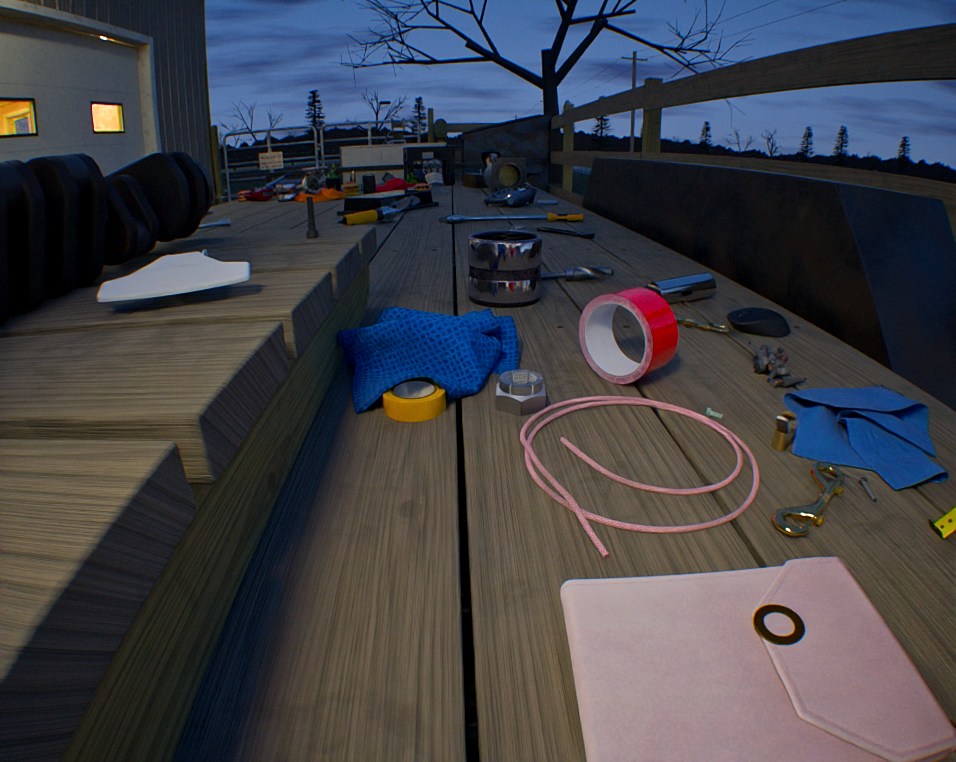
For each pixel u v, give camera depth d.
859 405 0.451
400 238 1.462
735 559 0.309
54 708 0.109
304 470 0.412
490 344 0.568
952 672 0.205
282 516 0.358
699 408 0.503
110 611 0.145
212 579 0.255
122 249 0.531
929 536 0.307
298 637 0.262
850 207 0.727
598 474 0.403
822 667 0.211
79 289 0.477
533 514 0.361
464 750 0.206
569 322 0.747
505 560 0.319
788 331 0.707
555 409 0.504
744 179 1.024
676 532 0.335
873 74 1.106
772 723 0.192
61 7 3.503
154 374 0.265
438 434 0.465
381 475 0.407
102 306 0.405
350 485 0.395
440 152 3.533
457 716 0.222
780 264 0.923
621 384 0.555
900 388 0.537
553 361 0.614
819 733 0.183
